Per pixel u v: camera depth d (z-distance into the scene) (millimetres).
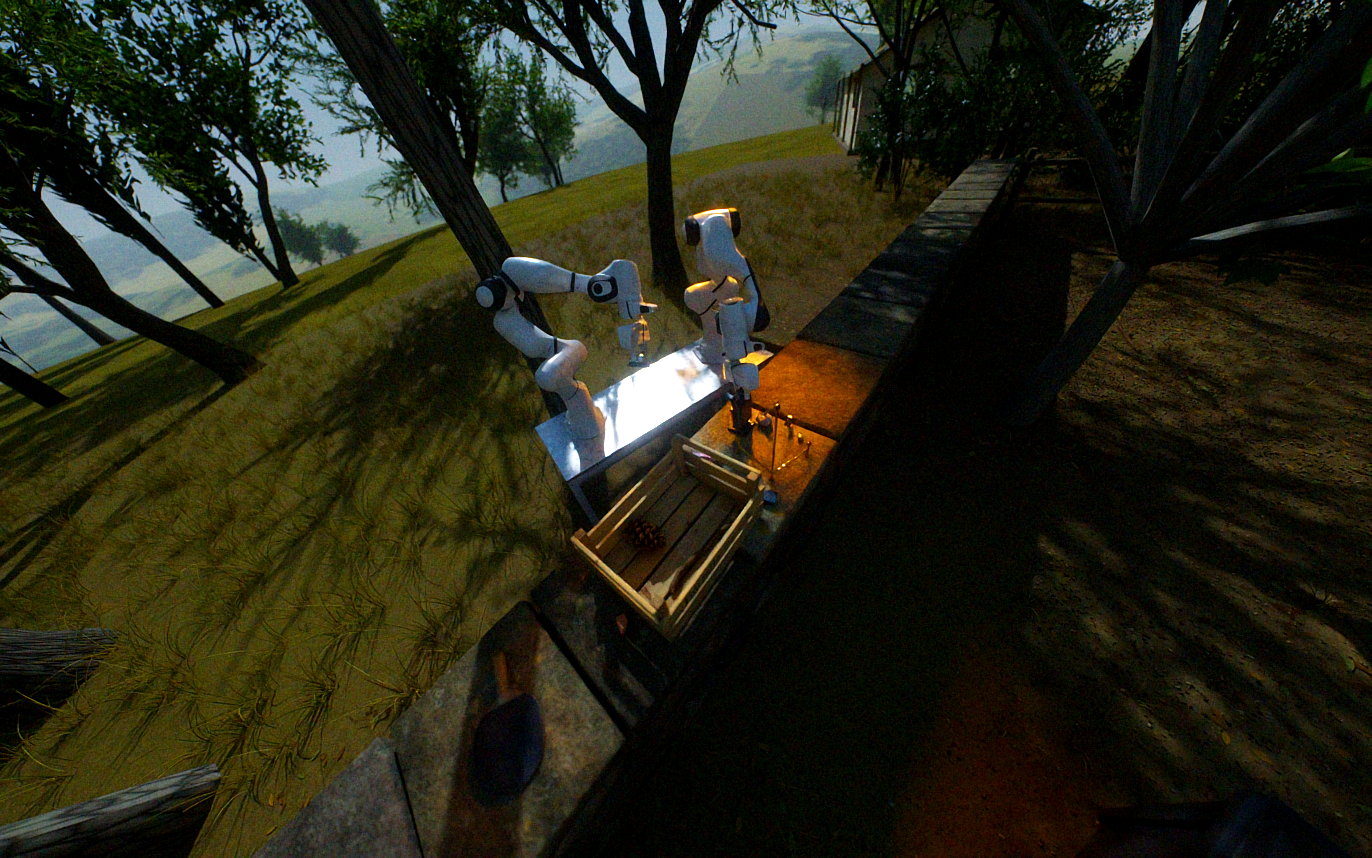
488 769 628
